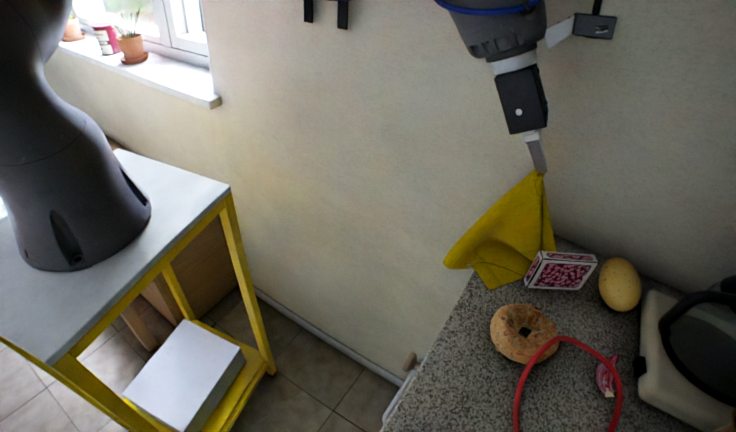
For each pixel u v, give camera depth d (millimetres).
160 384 954
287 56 737
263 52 766
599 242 582
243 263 848
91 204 500
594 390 400
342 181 854
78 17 1424
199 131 1090
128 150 1524
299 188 959
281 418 1150
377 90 668
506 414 377
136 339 1299
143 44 1227
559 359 433
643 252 543
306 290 1253
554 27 353
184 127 1131
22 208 453
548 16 446
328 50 675
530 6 324
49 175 441
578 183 551
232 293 1527
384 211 832
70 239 504
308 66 722
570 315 488
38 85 385
